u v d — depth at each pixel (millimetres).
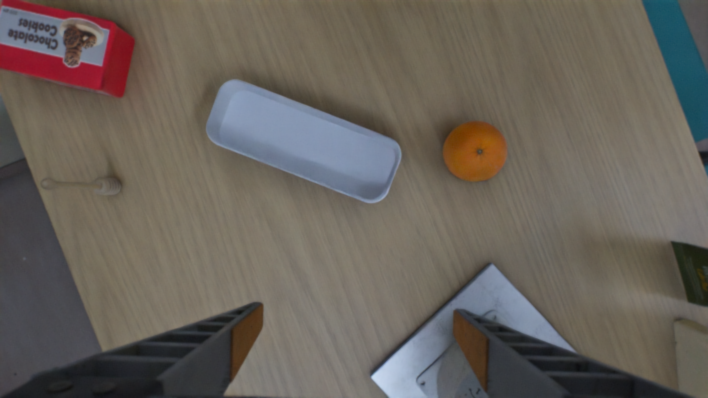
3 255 1263
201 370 119
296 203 498
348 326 500
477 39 489
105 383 91
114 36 456
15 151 1088
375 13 491
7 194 1259
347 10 492
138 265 504
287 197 499
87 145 502
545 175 491
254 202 500
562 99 489
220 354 136
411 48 491
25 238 1261
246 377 505
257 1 494
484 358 146
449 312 488
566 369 120
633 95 487
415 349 490
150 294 505
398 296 498
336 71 494
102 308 507
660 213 489
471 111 492
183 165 500
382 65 493
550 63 488
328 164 492
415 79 492
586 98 488
